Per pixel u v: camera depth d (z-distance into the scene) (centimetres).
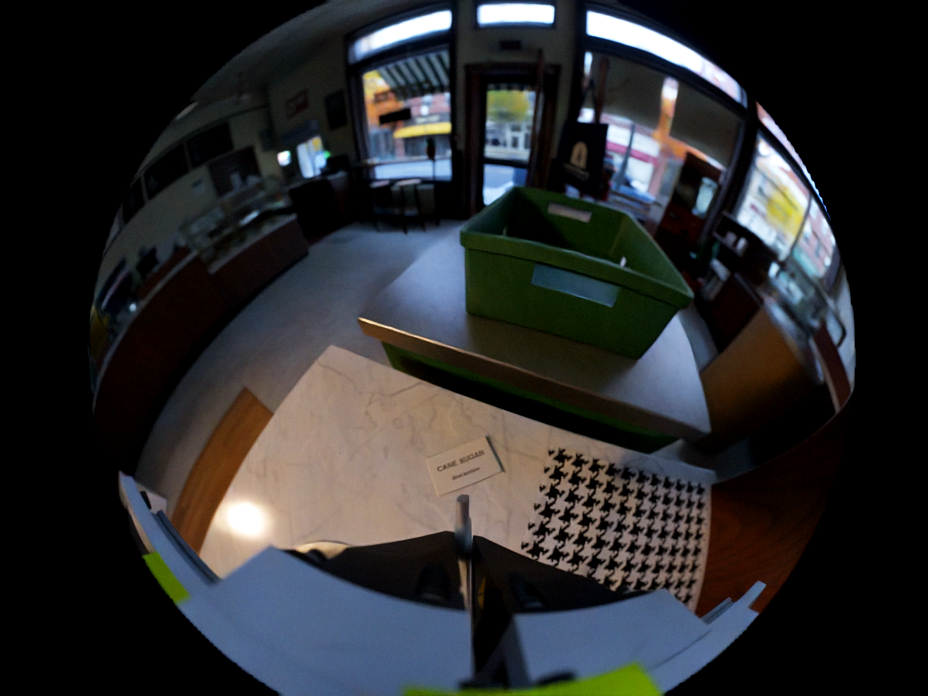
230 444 94.5
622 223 39.1
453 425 21.4
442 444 20.2
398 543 5.6
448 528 15.6
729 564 7.0
